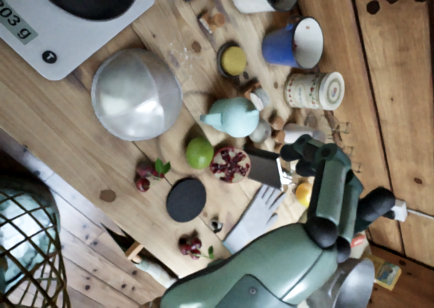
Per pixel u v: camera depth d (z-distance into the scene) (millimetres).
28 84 399
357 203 144
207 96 595
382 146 854
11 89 388
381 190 149
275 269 119
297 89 705
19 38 367
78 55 413
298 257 118
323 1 639
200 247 627
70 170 455
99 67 450
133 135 479
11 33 361
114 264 1400
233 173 608
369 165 941
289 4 563
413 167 818
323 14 662
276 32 627
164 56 518
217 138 633
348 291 995
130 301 1498
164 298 134
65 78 426
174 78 533
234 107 530
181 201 596
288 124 763
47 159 432
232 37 605
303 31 649
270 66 693
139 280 1508
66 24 396
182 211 603
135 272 1483
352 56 691
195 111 583
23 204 950
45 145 426
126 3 395
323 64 768
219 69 597
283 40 599
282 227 128
